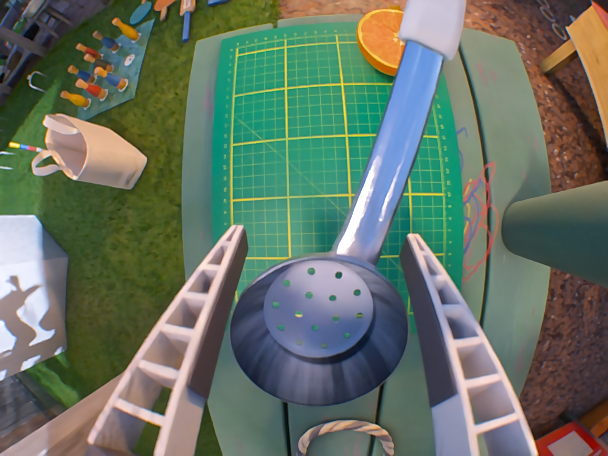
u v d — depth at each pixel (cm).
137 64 88.8
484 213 17.9
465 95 17.6
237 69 20.2
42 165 105.7
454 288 6.7
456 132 18.0
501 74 16.6
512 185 17.3
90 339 100.9
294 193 19.9
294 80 19.5
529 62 62.3
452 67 17.6
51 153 62.9
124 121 91.4
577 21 25.7
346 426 19.5
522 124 16.7
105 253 95.5
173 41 86.1
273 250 20.4
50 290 91.0
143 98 89.4
